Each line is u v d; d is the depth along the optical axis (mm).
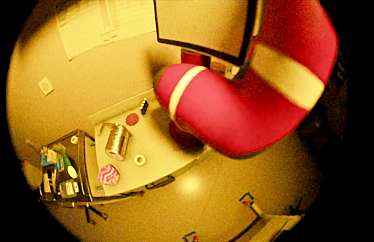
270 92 74
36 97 189
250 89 101
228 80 154
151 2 319
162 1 178
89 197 211
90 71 370
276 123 74
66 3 107
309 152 705
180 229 513
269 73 71
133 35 389
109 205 640
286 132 73
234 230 381
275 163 902
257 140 96
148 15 358
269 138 86
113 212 578
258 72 86
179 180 991
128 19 327
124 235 341
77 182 244
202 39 185
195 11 152
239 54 150
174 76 181
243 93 112
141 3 303
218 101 136
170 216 651
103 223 390
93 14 226
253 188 758
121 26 332
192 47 214
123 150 386
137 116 585
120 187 304
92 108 483
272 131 80
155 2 190
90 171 352
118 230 381
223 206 686
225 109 128
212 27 154
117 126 414
